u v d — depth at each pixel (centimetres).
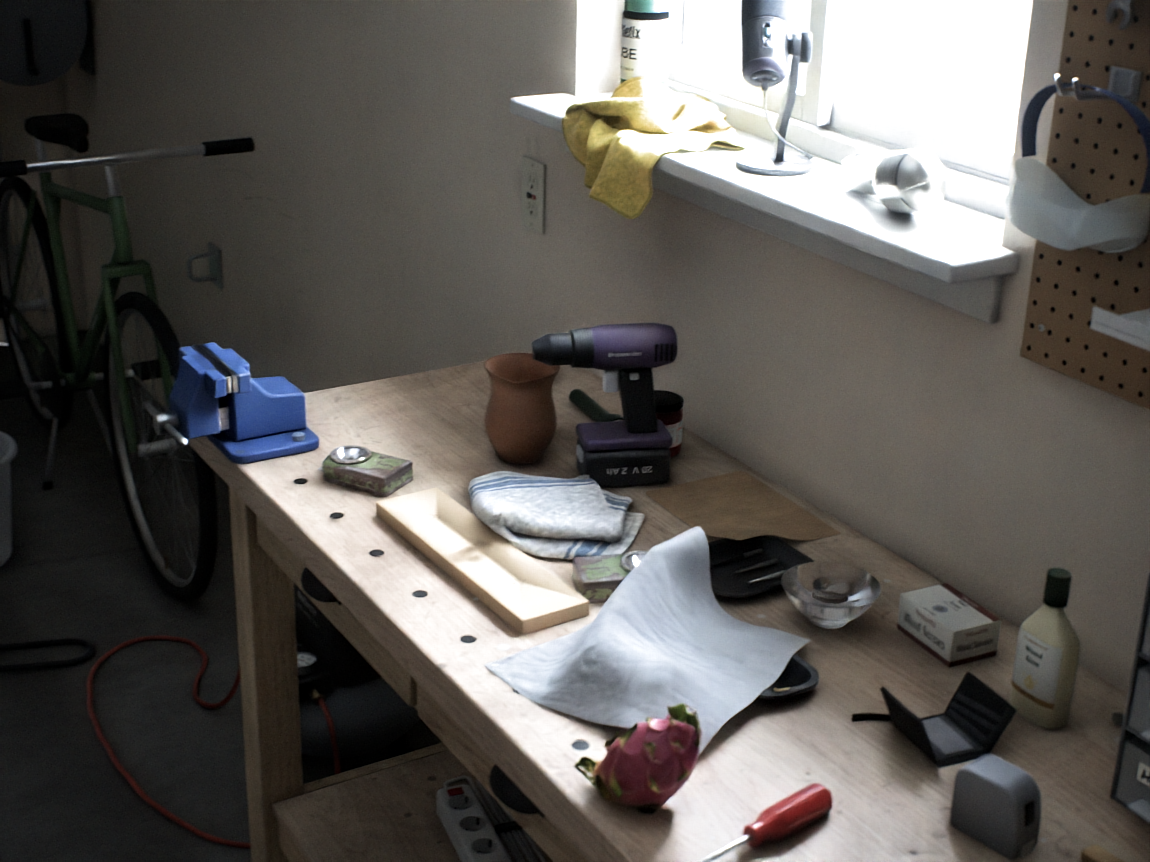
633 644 173.1
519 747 165.1
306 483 221.6
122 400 361.6
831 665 180.9
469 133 285.3
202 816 299.3
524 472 226.5
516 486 214.8
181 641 355.6
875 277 201.0
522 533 203.5
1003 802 148.7
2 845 290.2
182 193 428.4
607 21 251.4
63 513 413.0
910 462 201.6
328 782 270.3
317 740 302.0
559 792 158.8
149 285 363.1
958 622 181.2
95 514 412.9
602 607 179.7
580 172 255.9
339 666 300.9
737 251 224.4
